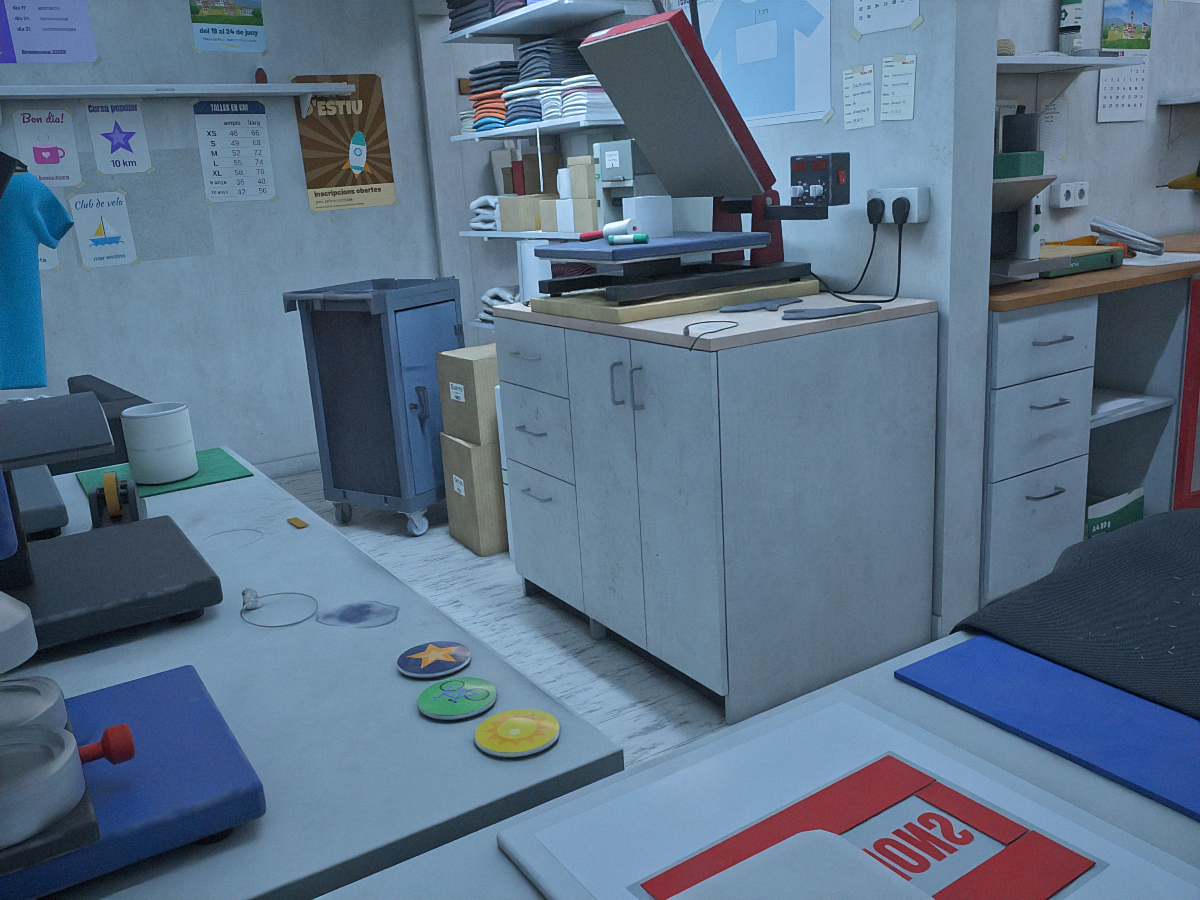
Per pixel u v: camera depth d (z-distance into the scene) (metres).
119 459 1.734
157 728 0.667
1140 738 0.632
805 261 2.914
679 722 2.442
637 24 2.537
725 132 2.564
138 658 0.849
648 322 2.470
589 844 0.559
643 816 0.580
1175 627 0.763
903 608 2.674
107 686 0.803
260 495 1.299
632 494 2.551
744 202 2.844
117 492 1.148
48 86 3.943
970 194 2.489
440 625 0.875
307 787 0.647
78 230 4.215
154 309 4.425
